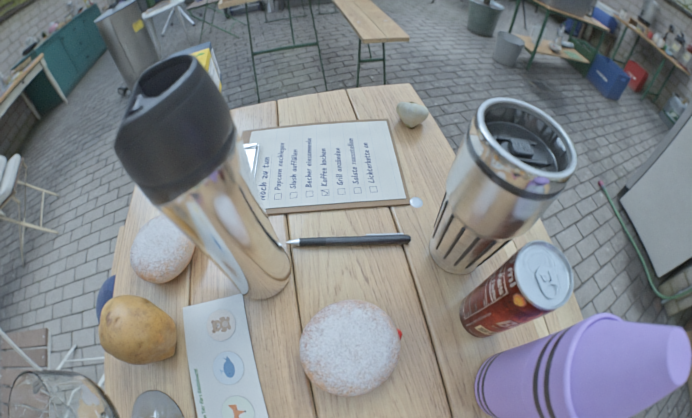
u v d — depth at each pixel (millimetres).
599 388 85
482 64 1986
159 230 283
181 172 119
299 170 368
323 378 208
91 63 2715
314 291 287
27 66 1491
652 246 964
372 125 412
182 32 2758
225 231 170
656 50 1707
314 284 291
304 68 1927
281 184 357
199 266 303
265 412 220
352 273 296
